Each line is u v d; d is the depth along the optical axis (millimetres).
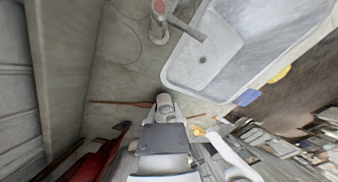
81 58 148
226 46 385
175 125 101
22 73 104
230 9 279
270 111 2113
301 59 1313
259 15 265
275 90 1652
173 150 73
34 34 90
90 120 265
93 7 123
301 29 235
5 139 125
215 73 458
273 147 2200
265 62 275
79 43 132
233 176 365
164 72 215
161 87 242
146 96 250
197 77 452
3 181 151
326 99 2289
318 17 212
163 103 179
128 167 310
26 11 81
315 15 214
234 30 350
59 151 235
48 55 106
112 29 154
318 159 3583
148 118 131
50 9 88
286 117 2508
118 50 173
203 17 310
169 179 51
